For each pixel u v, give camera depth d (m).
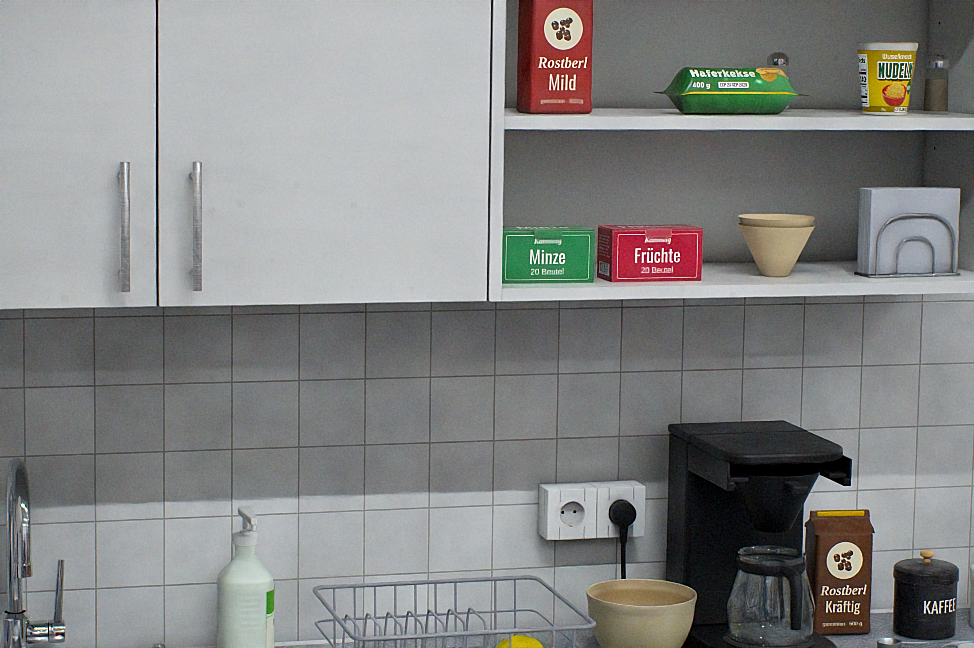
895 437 3.779
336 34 3.137
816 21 3.632
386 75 3.162
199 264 3.084
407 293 3.206
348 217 3.172
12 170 3.050
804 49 3.632
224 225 3.130
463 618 3.627
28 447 3.422
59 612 3.406
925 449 3.795
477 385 3.587
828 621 3.654
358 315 3.525
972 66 3.539
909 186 3.706
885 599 3.810
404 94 3.171
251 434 3.505
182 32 3.084
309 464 3.534
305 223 3.158
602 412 3.644
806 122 3.339
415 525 3.589
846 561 3.645
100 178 3.080
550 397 3.619
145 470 3.471
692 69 3.354
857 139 3.673
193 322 3.462
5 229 3.057
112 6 3.057
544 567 3.651
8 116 3.040
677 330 3.660
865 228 3.453
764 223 3.400
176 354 3.461
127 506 3.470
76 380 3.428
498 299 3.241
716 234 3.632
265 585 3.376
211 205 3.122
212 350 3.474
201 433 3.486
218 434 3.492
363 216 3.177
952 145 3.608
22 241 3.064
